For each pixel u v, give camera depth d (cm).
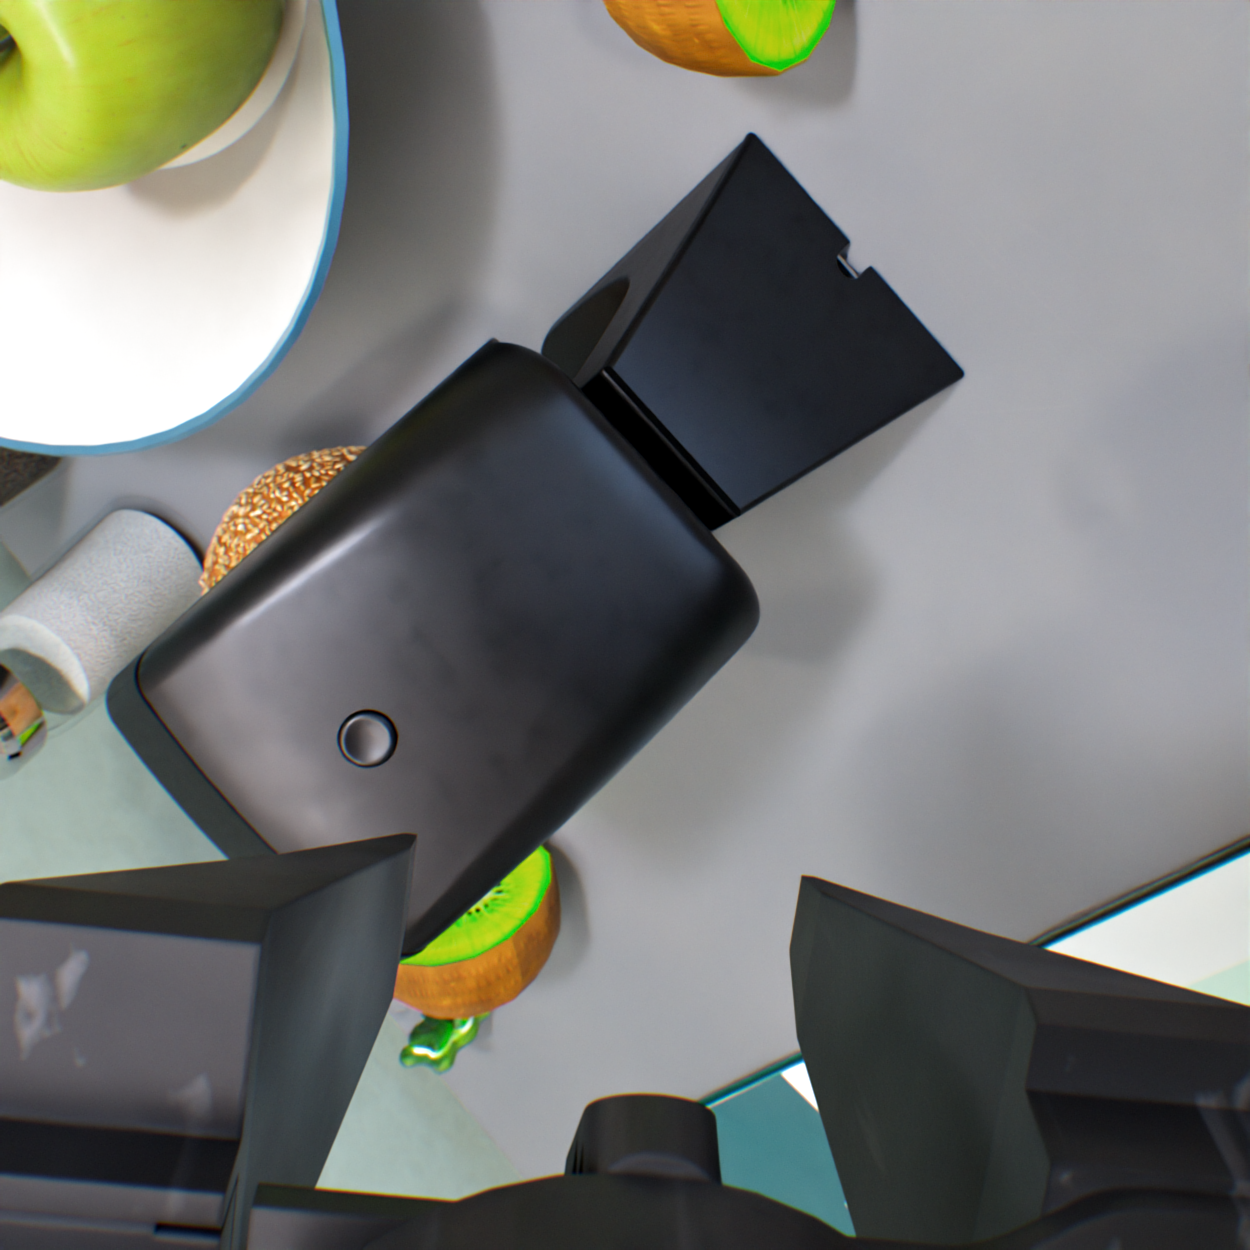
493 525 36.8
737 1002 57.1
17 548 60.8
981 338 42.3
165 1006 16.4
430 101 45.3
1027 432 43.0
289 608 36.5
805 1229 14.4
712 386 40.0
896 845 51.1
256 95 46.5
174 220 48.0
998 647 46.4
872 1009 21.2
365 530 36.5
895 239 41.9
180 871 18.6
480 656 36.7
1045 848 49.0
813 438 40.6
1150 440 41.8
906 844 50.9
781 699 50.2
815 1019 23.0
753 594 38.4
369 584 36.5
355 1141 66.5
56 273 49.1
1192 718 45.0
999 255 41.1
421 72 45.0
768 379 40.5
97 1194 16.0
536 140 44.6
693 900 55.7
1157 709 45.3
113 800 64.4
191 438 54.8
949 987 19.1
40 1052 16.5
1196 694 44.6
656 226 43.9
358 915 20.5
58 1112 16.6
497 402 37.2
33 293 49.1
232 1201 16.7
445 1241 14.0
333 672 36.5
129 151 41.3
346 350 50.5
